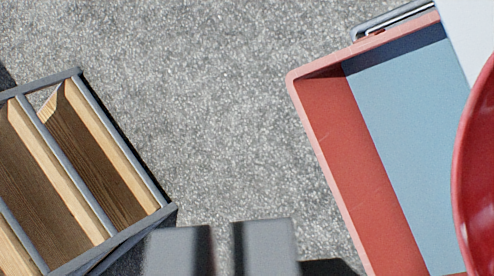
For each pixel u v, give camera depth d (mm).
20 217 2161
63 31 2217
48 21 2240
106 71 2167
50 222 2089
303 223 1935
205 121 2016
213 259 90
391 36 859
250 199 2010
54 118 2253
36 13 2258
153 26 2018
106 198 2231
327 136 972
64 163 2024
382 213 1009
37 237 2144
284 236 85
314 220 1913
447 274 1031
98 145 2181
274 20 1802
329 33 1730
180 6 1947
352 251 1876
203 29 1928
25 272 1827
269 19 1809
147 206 2143
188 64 1990
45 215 2092
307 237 1942
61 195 2027
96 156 2200
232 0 1852
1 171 2145
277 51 1823
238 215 2051
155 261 83
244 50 1876
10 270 1860
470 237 455
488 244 465
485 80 417
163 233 88
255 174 1975
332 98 997
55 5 2203
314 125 961
